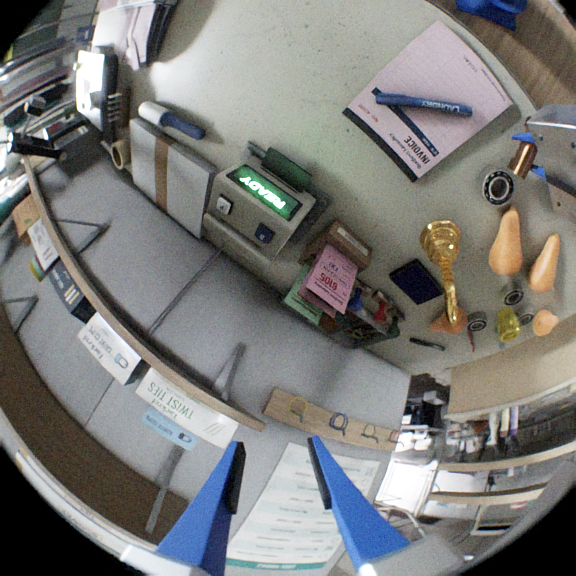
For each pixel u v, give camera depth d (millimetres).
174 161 408
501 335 303
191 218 524
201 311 496
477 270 321
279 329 577
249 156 362
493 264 253
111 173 524
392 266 407
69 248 343
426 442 2146
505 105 135
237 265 622
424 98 193
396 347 602
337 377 571
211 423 257
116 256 431
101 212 451
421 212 310
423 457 2093
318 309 374
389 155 268
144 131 376
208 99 307
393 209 330
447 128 205
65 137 314
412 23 126
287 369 521
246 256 362
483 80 132
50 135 258
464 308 392
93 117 345
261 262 355
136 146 422
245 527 172
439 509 1032
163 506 112
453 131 203
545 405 485
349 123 267
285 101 275
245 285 600
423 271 368
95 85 254
